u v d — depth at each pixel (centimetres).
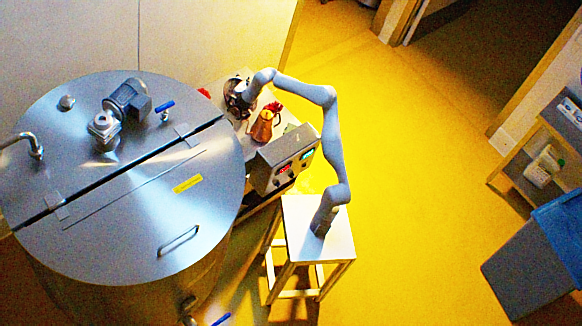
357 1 454.1
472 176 364.1
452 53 443.6
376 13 418.7
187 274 183.3
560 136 293.1
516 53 472.0
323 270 295.0
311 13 428.0
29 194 174.9
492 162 377.4
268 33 308.8
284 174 222.9
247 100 238.2
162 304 194.8
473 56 449.4
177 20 241.9
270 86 358.9
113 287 167.4
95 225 175.2
